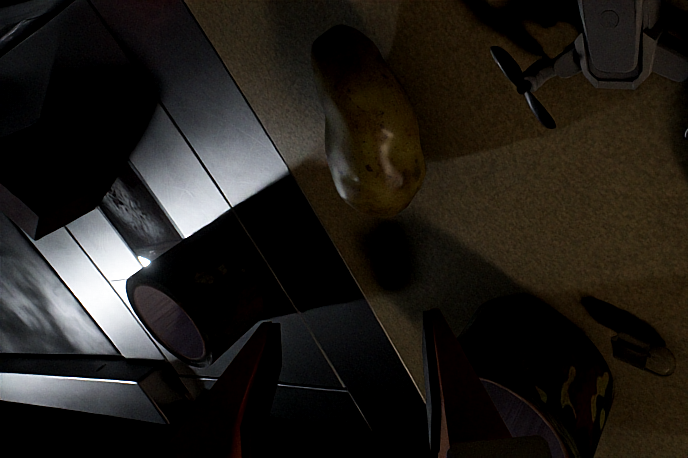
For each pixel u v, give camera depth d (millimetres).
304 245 443
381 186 294
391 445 1127
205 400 121
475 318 356
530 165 299
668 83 242
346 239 413
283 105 375
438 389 130
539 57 266
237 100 396
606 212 289
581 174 286
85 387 798
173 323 533
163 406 711
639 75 217
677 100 244
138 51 423
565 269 322
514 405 385
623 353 306
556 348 323
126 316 691
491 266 351
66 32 455
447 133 317
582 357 328
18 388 963
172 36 396
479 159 314
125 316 693
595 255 306
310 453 1002
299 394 570
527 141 292
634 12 206
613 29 212
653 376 327
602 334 331
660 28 218
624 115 259
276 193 428
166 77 423
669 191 266
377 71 279
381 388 488
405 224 372
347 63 276
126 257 612
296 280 473
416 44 298
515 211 319
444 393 123
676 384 321
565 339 329
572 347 328
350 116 278
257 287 508
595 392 325
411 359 444
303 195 412
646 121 255
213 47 382
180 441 111
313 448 1008
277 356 146
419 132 327
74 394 837
